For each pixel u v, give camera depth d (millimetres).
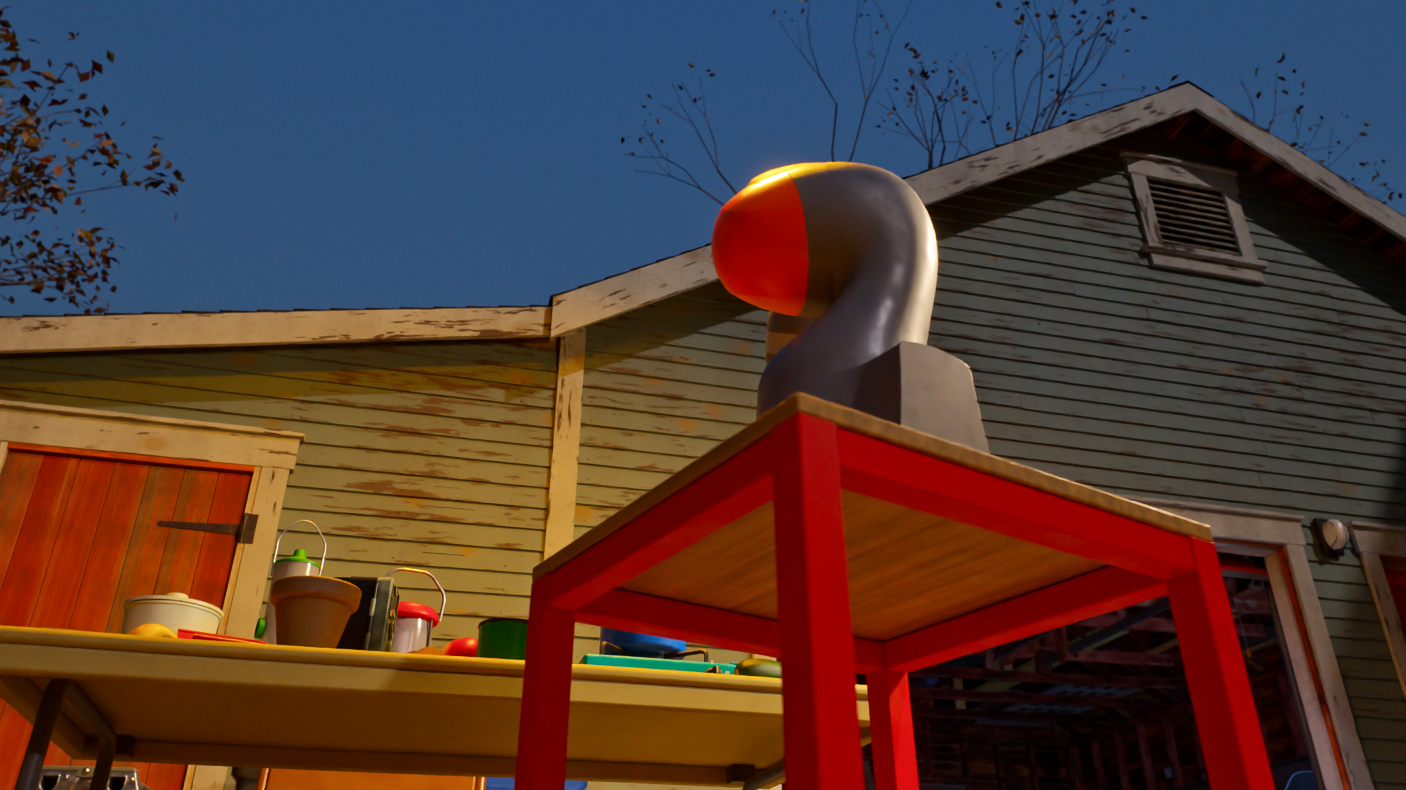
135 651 1301
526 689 1000
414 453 4138
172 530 3771
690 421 4527
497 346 4460
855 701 662
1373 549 5126
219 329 3964
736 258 1141
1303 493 5225
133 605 1682
